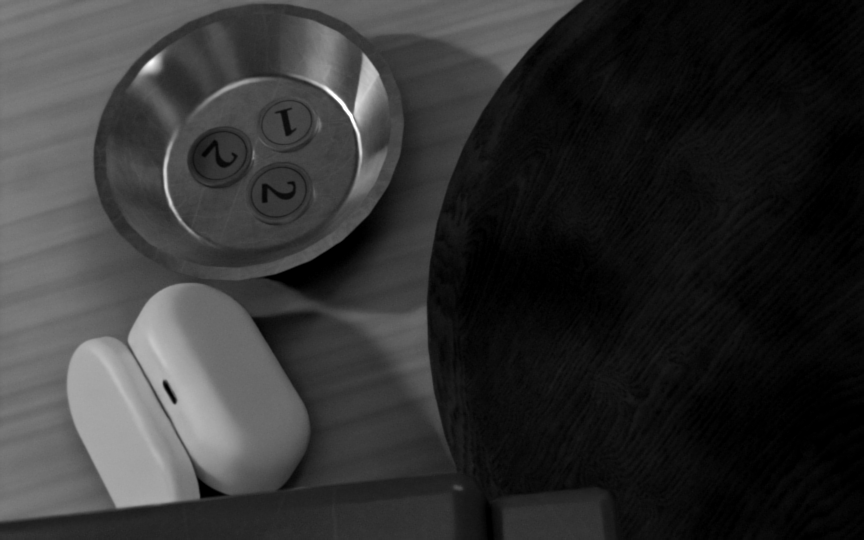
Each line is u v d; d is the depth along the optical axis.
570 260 0.358
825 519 0.340
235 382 0.362
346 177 0.417
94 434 0.379
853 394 0.356
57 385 0.403
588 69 0.355
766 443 0.352
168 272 0.415
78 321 0.412
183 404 0.356
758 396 0.359
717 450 0.351
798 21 0.370
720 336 0.367
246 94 0.436
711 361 0.364
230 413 0.353
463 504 0.137
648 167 0.372
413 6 0.447
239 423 0.352
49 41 0.462
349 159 0.420
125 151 0.416
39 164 0.440
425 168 0.419
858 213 0.377
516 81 0.346
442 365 0.314
